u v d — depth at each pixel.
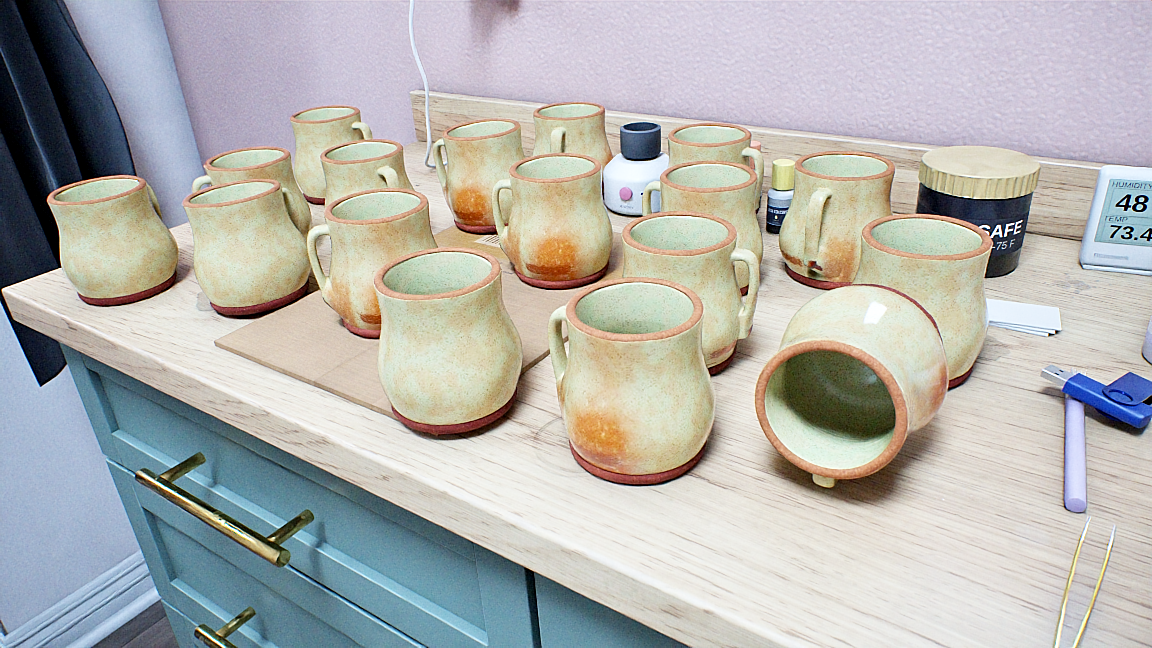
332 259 0.546
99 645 1.365
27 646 1.295
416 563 0.528
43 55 1.101
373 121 1.080
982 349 0.509
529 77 0.905
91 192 0.651
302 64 1.114
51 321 0.641
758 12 0.732
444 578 0.515
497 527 0.404
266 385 0.518
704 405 0.403
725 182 0.603
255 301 0.592
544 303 0.589
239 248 0.577
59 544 1.311
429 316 0.418
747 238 0.569
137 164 1.277
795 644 0.321
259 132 1.234
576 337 0.391
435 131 1.000
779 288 0.600
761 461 0.423
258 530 0.633
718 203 0.551
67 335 0.633
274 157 0.709
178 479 0.686
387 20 0.992
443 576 0.515
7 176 1.045
